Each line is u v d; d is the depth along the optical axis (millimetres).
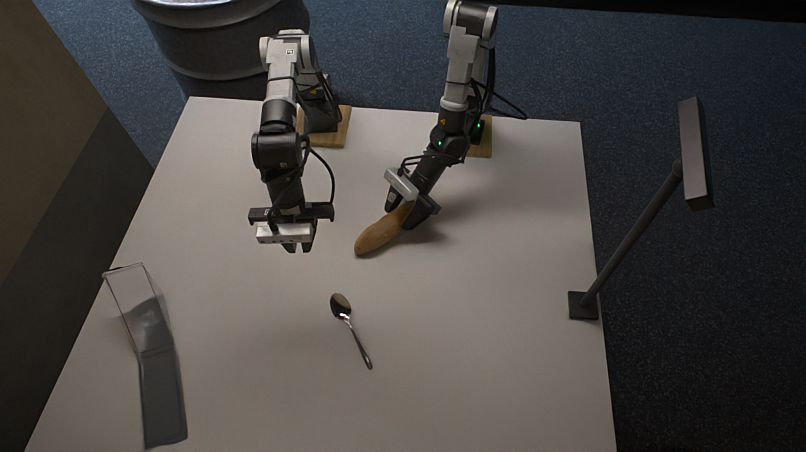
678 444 1752
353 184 1251
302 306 1077
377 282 1108
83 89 1849
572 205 1218
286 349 1027
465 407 967
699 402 1827
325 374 1000
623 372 1884
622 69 2772
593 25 2975
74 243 1870
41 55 1651
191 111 1383
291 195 838
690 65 2789
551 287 1102
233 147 1314
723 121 2565
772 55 2834
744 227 2226
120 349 1027
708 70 2768
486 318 1063
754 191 2331
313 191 1239
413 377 997
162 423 950
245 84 1987
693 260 2138
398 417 957
